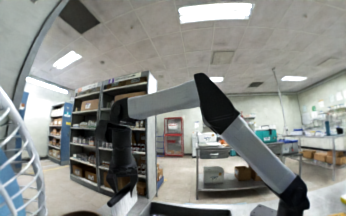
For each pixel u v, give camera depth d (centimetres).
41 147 237.6
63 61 201.0
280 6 87.8
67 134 259.3
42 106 251.4
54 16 31.0
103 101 178.9
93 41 164.5
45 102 261.7
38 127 235.4
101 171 158.0
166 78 345.2
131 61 245.9
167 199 148.5
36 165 5.4
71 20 110.3
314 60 167.3
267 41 158.8
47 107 268.9
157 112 26.4
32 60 26.7
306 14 80.8
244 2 99.0
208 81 21.0
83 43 162.9
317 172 124.4
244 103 457.0
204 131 480.7
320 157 130.7
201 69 290.3
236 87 406.9
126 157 27.7
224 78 336.5
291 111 389.9
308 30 103.7
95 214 14.4
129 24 143.3
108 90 173.5
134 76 163.4
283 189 14.3
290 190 13.7
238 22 133.9
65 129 254.4
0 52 15.0
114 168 25.6
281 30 125.6
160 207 26.8
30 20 21.9
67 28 120.7
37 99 234.3
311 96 303.8
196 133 446.2
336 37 86.2
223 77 329.5
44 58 168.1
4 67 17.4
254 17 118.2
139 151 144.9
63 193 117.5
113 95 200.5
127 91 184.2
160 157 445.5
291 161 220.5
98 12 111.4
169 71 302.6
